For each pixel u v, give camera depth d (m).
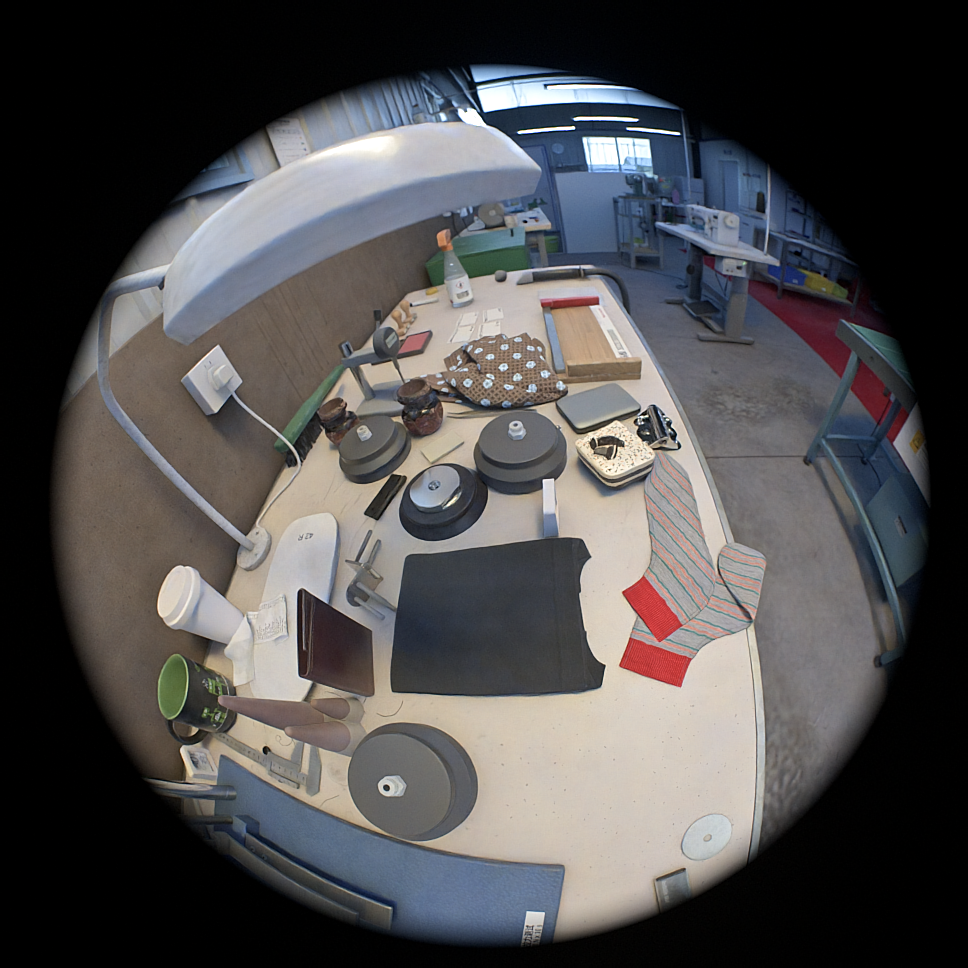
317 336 0.692
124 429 0.235
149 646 0.274
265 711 0.209
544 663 0.290
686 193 4.482
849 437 0.981
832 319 2.027
